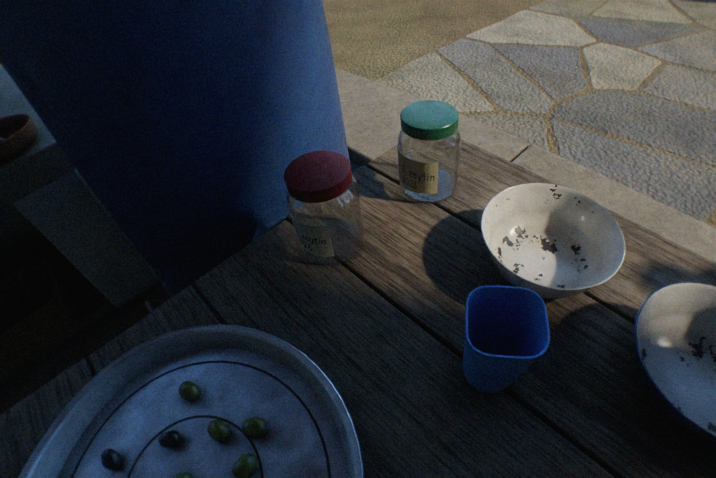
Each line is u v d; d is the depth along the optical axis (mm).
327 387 335
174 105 416
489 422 324
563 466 290
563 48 2677
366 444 323
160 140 439
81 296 1420
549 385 340
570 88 2240
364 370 373
